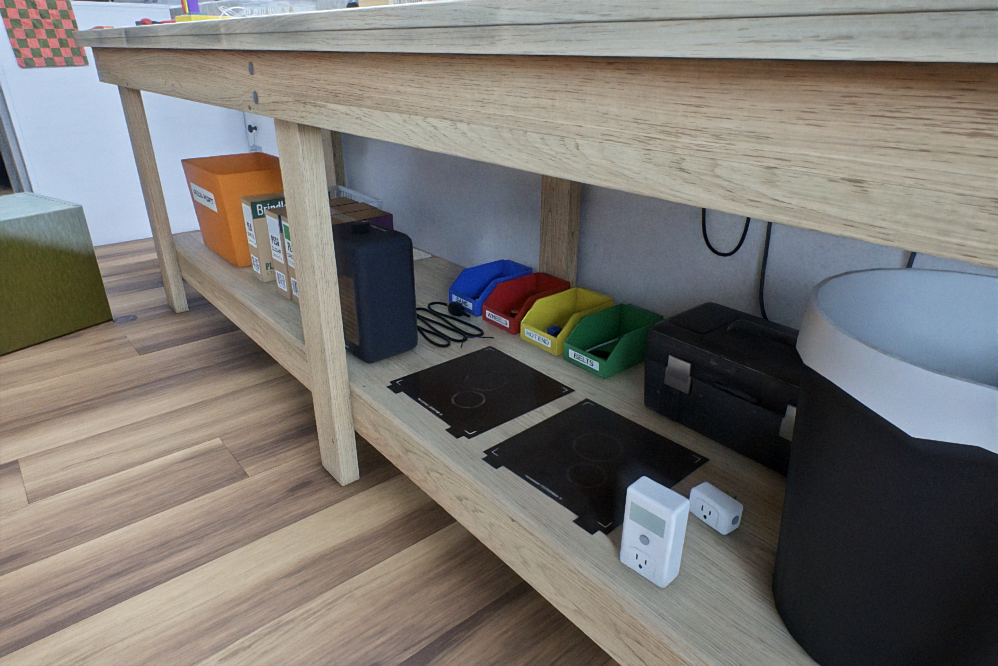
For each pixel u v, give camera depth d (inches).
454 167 68.23
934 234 12.15
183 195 109.73
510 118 20.39
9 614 36.67
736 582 27.87
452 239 72.20
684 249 48.44
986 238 11.54
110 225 104.08
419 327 52.47
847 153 12.96
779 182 14.20
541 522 31.33
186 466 49.62
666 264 50.12
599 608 28.90
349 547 41.67
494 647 34.78
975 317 25.06
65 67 93.71
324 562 40.46
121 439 52.97
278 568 39.98
